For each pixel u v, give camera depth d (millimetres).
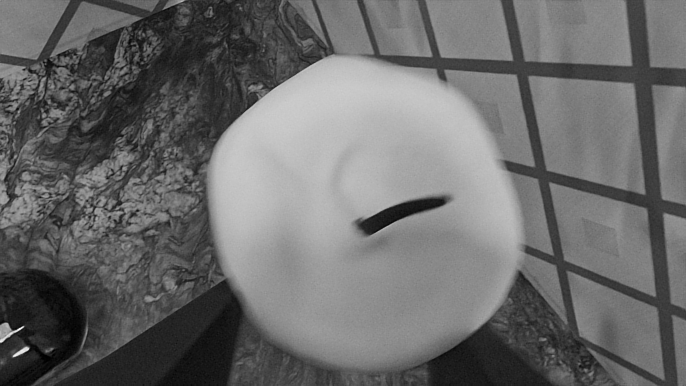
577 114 348
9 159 481
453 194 78
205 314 89
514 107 393
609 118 329
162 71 541
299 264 78
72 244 456
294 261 78
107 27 546
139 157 498
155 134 510
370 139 79
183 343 79
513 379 77
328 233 82
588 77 326
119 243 462
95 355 422
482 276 76
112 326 433
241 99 539
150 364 73
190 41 561
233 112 531
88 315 434
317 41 582
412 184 81
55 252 452
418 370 450
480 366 80
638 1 277
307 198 80
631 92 308
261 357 438
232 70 552
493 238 76
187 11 577
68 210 468
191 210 483
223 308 91
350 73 76
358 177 82
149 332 81
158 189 487
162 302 446
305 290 78
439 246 79
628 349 431
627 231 366
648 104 303
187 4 581
